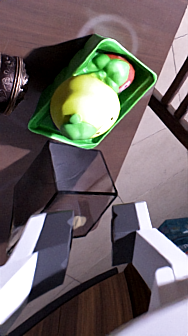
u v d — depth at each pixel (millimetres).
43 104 208
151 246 86
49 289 87
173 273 77
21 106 244
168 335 59
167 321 61
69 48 238
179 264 80
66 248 84
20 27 207
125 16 250
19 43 213
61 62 241
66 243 83
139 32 269
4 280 74
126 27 258
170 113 543
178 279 76
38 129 218
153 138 1555
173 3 271
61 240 83
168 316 62
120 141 350
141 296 2235
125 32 260
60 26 222
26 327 1889
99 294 2062
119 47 211
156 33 281
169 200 2165
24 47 216
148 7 258
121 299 2111
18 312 83
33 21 209
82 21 230
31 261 78
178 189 2140
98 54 216
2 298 74
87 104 168
